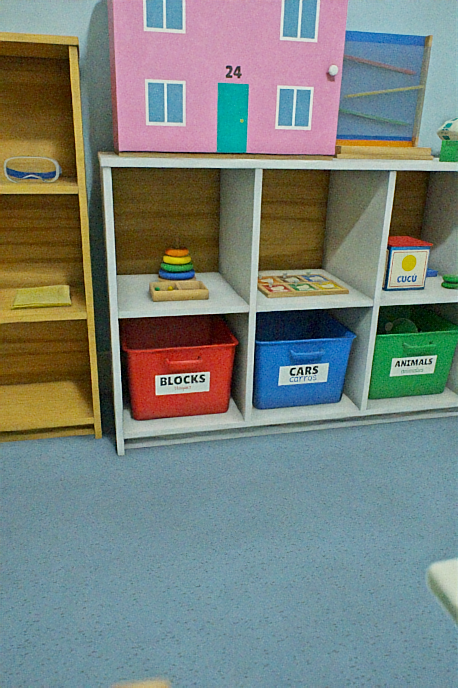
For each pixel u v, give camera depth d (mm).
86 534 1211
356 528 1252
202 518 1271
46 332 1720
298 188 1745
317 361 1604
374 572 1127
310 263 1844
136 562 1137
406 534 1238
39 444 1550
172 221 1690
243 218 1449
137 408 1531
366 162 1371
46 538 1196
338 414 1630
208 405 1579
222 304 1445
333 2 1281
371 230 1513
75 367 1782
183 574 1109
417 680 906
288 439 1609
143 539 1201
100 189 1635
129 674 903
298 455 1531
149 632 979
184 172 1647
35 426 1529
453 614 404
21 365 1739
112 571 1112
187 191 1669
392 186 1416
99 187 1632
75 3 1458
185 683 890
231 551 1173
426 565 1150
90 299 1439
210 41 1250
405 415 1725
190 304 1438
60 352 1753
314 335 1883
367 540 1216
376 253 1493
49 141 1534
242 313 1517
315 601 1054
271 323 1848
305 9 1273
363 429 1675
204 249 1744
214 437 1592
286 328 1866
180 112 1288
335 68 1313
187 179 1656
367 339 1573
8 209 1571
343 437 1628
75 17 1469
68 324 1727
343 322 1720
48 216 1602
